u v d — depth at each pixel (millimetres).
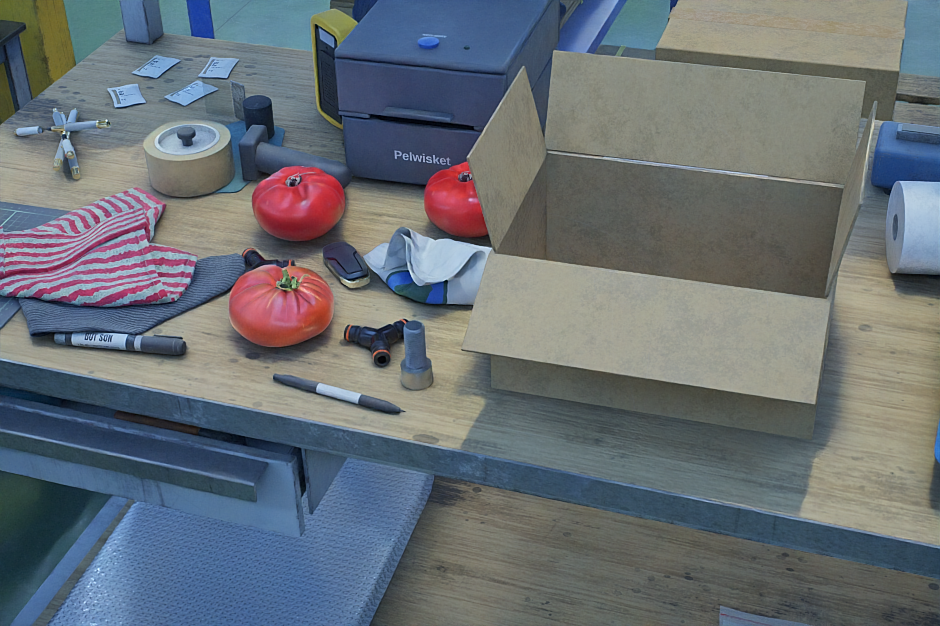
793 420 1294
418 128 1637
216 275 1538
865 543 1206
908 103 3329
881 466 1268
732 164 1397
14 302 1512
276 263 1531
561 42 2678
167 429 1455
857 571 2030
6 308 1503
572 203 1466
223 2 4306
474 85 1585
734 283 1464
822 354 1191
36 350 1445
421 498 2147
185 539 2060
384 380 1389
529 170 1386
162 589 2021
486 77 1575
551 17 1740
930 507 1224
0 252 1536
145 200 1672
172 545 2049
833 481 1254
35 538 2436
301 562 2026
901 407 1335
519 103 1371
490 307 1260
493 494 2182
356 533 2065
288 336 1407
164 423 1576
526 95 1391
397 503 2110
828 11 2540
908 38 3969
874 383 1365
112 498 2221
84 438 1452
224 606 1950
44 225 1628
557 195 1466
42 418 1481
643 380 1318
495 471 1298
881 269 1524
